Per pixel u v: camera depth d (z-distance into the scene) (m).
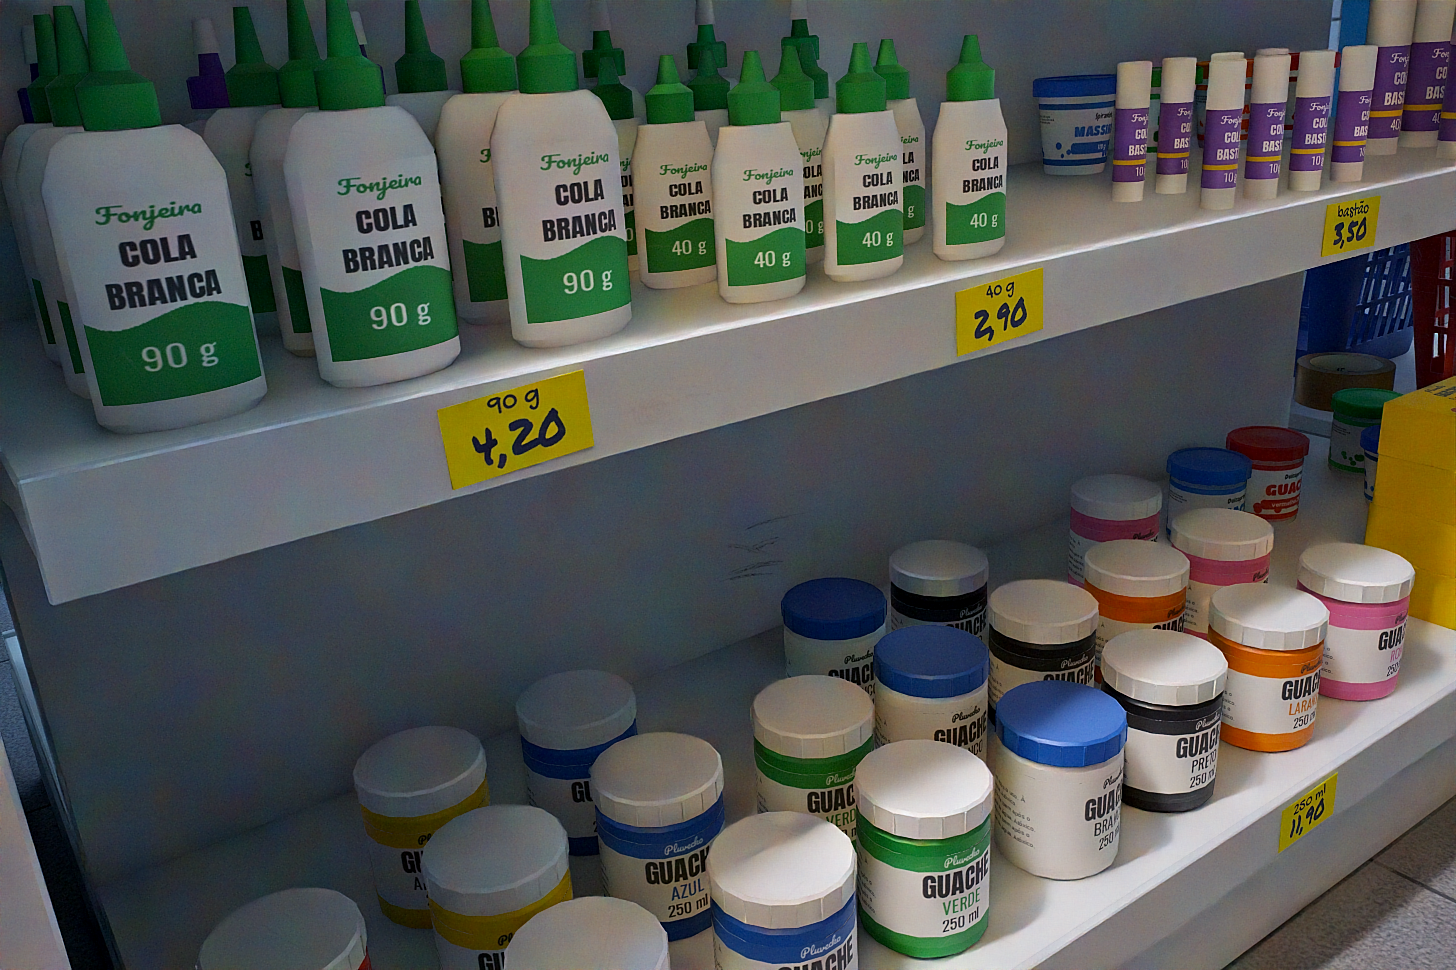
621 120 0.618
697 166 0.576
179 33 0.631
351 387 0.449
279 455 0.397
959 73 0.588
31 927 0.237
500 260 0.528
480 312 0.534
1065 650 0.772
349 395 0.439
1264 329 1.276
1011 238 0.667
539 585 0.842
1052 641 0.768
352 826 0.758
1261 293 1.257
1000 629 0.786
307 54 0.472
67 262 0.388
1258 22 1.141
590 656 0.882
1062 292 0.598
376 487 0.419
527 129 0.460
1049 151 0.914
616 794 0.619
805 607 0.807
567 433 0.456
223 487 0.389
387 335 0.445
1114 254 0.613
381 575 0.772
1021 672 0.783
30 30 0.548
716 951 0.573
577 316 0.488
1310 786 0.734
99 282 0.389
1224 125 0.701
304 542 0.738
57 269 0.436
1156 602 0.824
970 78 0.587
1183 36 1.085
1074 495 0.973
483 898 0.556
